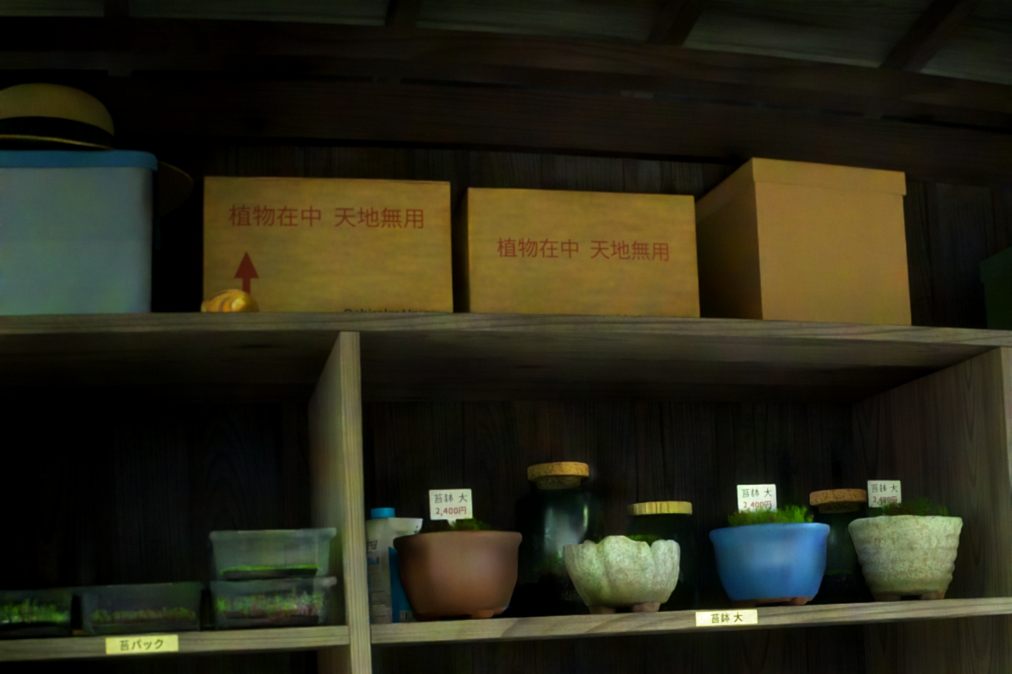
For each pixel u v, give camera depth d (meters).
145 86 1.892
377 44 2.002
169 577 1.922
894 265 2.007
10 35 1.814
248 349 1.604
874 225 1.997
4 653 1.411
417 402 2.053
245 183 1.665
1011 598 1.836
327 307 1.698
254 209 1.668
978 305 2.389
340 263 1.705
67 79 1.852
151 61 1.904
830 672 2.270
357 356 1.553
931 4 2.207
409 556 1.634
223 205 1.655
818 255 1.961
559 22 2.155
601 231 1.824
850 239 1.981
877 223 1.999
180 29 1.902
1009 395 1.845
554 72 2.102
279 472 1.980
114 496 1.897
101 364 1.610
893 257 2.007
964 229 2.386
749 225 1.951
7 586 1.838
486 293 1.774
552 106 2.105
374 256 1.720
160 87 1.899
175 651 1.475
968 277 2.385
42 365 1.584
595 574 1.696
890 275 2.004
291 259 1.683
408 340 1.625
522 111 2.088
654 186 2.191
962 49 2.358
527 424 2.110
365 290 1.715
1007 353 1.846
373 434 2.025
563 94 2.112
